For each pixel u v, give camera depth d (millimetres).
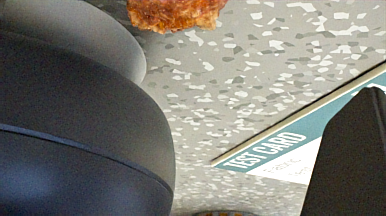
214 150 207
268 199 265
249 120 179
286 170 216
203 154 211
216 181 243
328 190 94
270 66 145
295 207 276
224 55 141
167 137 127
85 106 105
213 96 164
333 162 95
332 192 93
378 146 85
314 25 126
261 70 147
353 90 149
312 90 156
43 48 105
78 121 103
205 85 157
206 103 168
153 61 146
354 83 148
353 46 133
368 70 144
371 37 129
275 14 123
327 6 119
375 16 121
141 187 114
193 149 207
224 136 193
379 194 83
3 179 96
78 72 107
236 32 131
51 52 106
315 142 186
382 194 83
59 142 101
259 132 188
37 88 101
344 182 91
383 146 84
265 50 138
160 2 98
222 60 143
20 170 97
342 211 90
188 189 257
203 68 148
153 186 117
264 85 155
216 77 152
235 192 257
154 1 99
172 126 187
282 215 293
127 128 111
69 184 101
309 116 167
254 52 139
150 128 118
